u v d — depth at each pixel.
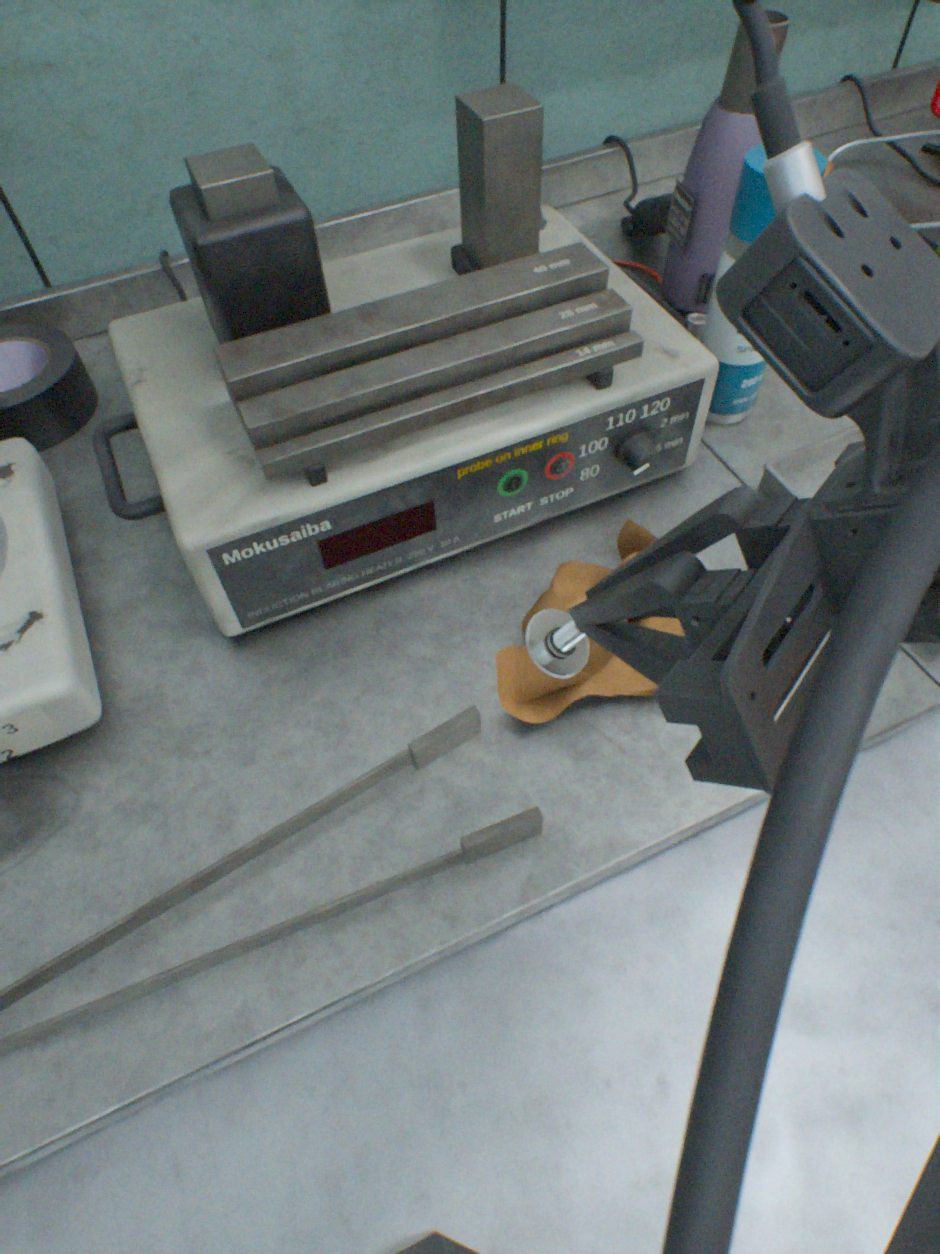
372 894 0.450
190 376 0.580
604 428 0.568
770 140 0.182
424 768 0.511
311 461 0.492
